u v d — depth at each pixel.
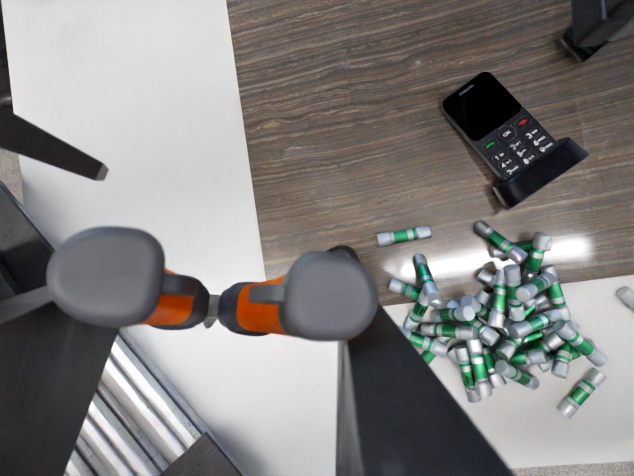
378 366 0.076
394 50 0.437
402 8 0.437
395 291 0.418
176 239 0.474
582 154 0.365
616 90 0.401
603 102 0.402
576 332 0.377
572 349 0.385
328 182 0.444
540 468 1.157
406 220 0.430
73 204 0.497
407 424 0.059
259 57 0.461
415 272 0.427
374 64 0.440
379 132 0.437
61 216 0.499
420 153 0.429
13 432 0.093
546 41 0.413
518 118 0.394
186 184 0.474
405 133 0.433
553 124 0.409
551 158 0.370
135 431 0.464
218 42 0.473
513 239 0.412
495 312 0.384
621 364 0.395
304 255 0.086
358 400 0.064
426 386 0.070
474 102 0.407
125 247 0.075
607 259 0.398
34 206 0.506
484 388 0.383
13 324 0.091
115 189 0.488
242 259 0.460
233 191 0.464
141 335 0.477
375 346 0.085
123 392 0.479
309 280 0.083
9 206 0.469
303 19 0.454
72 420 0.115
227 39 0.471
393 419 0.060
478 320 0.393
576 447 0.399
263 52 0.461
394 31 0.438
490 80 0.407
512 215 0.413
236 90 0.467
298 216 0.449
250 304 0.148
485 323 0.416
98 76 0.497
